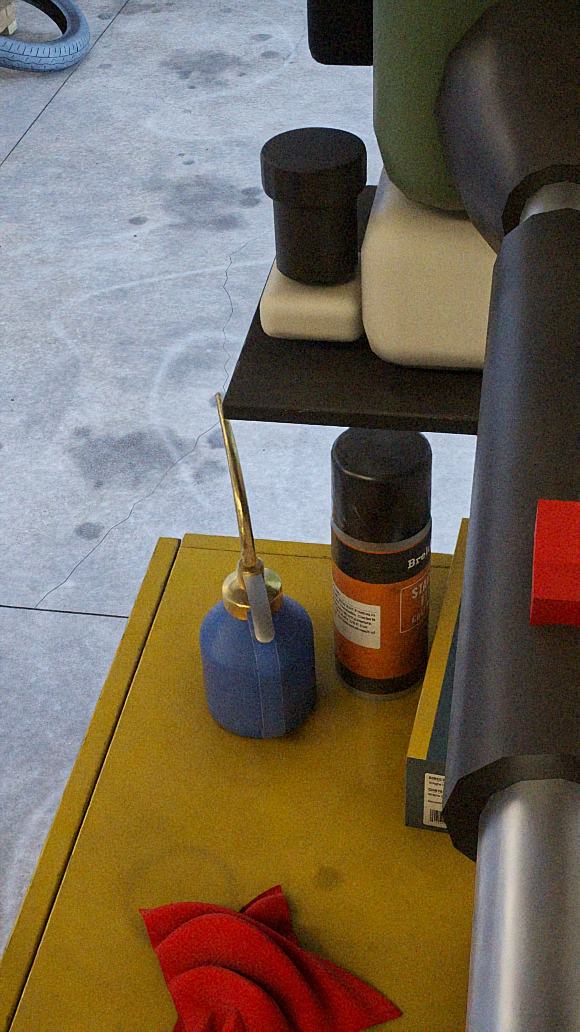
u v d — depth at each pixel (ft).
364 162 1.695
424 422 1.712
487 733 0.698
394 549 2.637
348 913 2.517
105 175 13.648
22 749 7.611
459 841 0.728
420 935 2.473
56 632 8.357
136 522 9.182
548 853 0.643
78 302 11.620
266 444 9.829
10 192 13.436
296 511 9.193
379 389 1.756
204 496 9.375
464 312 1.667
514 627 0.745
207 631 2.783
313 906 2.533
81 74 15.911
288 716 2.835
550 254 1.075
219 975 2.282
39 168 13.858
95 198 13.236
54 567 8.850
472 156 1.294
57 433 10.069
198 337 11.065
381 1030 2.330
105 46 16.625
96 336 11.156
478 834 0.700
